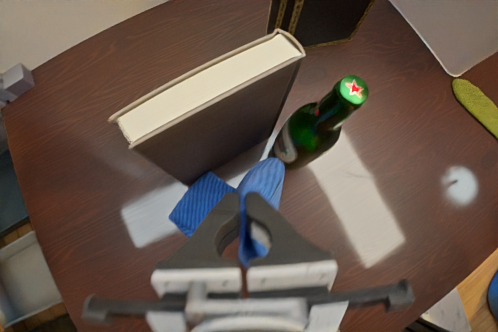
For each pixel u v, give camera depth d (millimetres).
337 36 429
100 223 382
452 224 401
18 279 813
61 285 361
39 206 382
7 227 765
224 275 130
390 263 386
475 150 428
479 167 422
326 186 405
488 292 1095
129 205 389
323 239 390
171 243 382
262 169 257
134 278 370
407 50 459
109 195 390
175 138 215
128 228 383
